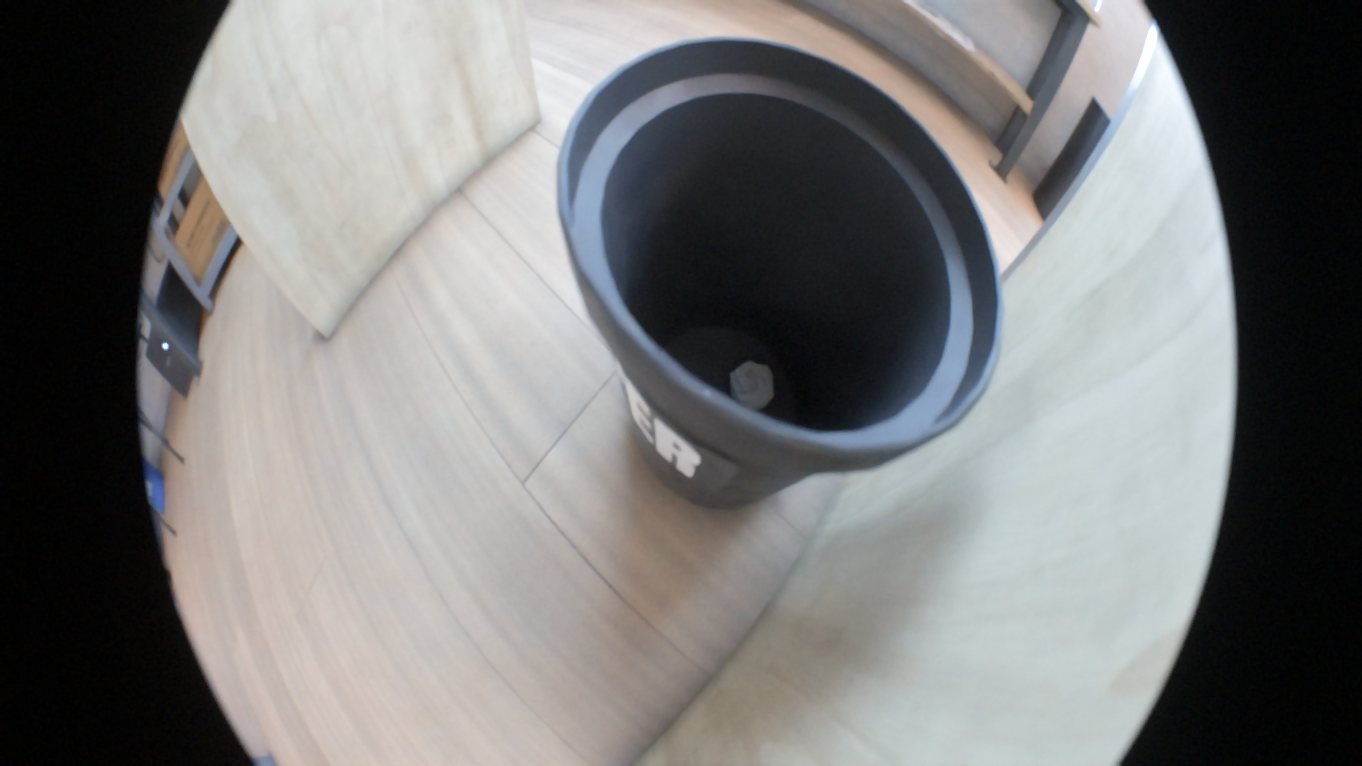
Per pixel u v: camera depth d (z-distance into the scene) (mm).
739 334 500
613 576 388
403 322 474
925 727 86
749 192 325
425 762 241
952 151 781
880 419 214
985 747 51
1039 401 137
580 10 899
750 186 320
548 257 529
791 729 166
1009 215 725
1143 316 59
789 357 469
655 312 409
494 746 282
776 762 148
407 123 405
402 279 501
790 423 462
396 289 493
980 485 162
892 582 194
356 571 331
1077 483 82
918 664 120
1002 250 658
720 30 864
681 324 480
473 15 377
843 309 344
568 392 460
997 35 635
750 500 331
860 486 366
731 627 375
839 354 361
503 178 587
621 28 836
